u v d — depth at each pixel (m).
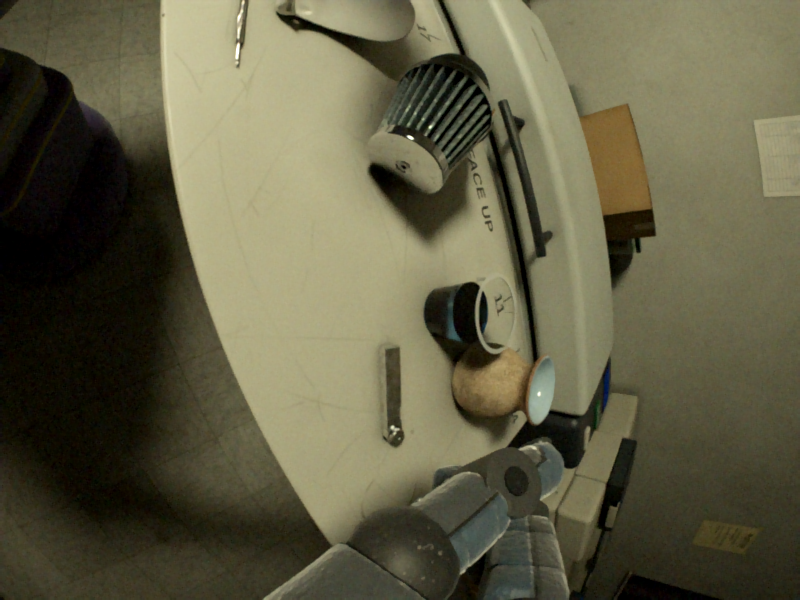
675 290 0.668
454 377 0.265
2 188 0.223
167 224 0.788
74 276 0.587
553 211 0.298
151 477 0.704
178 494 0.756
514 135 0.261
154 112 0.710
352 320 0.205
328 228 0.193
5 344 0.414
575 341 0.327
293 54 0.169
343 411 0.199
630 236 0.588
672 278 0.667
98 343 0.639
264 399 0.163
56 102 0.268
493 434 0.331
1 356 0.400
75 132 0.375
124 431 0.668
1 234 0.333
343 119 0.199
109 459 0.617
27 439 0.428
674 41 0.395
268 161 0.164
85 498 0.528
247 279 0.159
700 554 0.616
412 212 0.244
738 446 0.529
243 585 0.838
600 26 0.526
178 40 0.115
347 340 0.202
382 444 0.221
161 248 0.779
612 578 1.037
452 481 0.057
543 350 0.367
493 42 0.261
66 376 0.556
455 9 0.269
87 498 0.533
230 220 0.151
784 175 0.308
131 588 0.535
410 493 0.240
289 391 0.174
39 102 0.237
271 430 0.165
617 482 0.548
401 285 0.235
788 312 0.376
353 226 0.206
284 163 0.171
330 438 0.191
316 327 0.187
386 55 0.227
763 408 0.457
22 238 0.379
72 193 0.467
